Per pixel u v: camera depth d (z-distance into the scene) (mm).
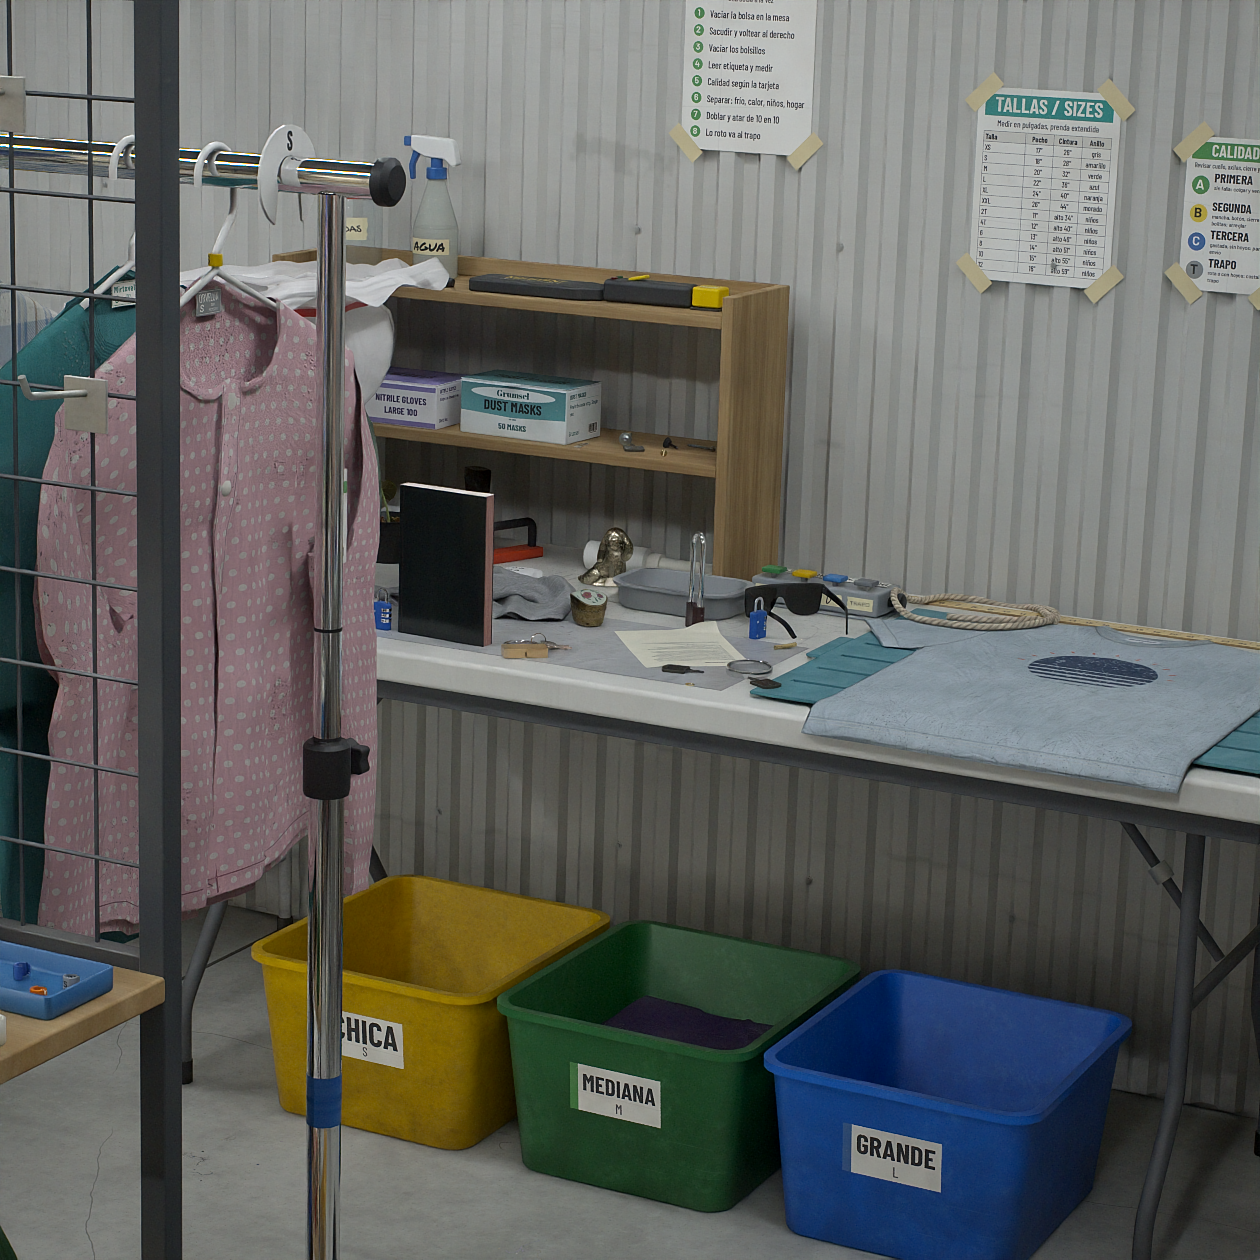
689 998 4562
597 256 4770
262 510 2784
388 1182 4235
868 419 4622
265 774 2835
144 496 2331
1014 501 4529
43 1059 2284
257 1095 4527
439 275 4332
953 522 4577
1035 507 4526
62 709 2546
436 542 4189
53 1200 4142
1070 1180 4155
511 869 5061
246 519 2763
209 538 2715
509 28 4769
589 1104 4204
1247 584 4399
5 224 5300
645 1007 4466
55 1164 4259
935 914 4717
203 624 2720
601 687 4009
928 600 4523
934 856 4699
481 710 4144
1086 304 4429
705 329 4719
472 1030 4284
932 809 4697
